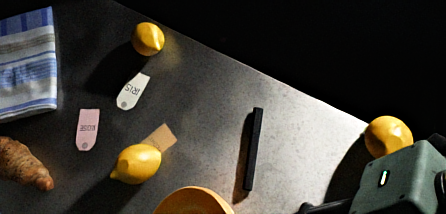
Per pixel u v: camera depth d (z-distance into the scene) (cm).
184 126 64.1
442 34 147.7
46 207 63.8
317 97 148.6
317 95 148.9
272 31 164.6
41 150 68.3
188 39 70.9
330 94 148.0
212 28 171.9
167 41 71.7
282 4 168.9
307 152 58.1
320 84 150.5
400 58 147.6
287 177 57.2
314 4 165.4
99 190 62.9
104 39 75.2
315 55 155.8
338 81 149.3
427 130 118.6
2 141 67.0
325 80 150.7
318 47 156.9
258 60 160.5
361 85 146.7
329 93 148.2
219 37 169.2
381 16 156.3
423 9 153.5
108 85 70.7
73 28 78.0
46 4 82.4
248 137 61.0
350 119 58.6
